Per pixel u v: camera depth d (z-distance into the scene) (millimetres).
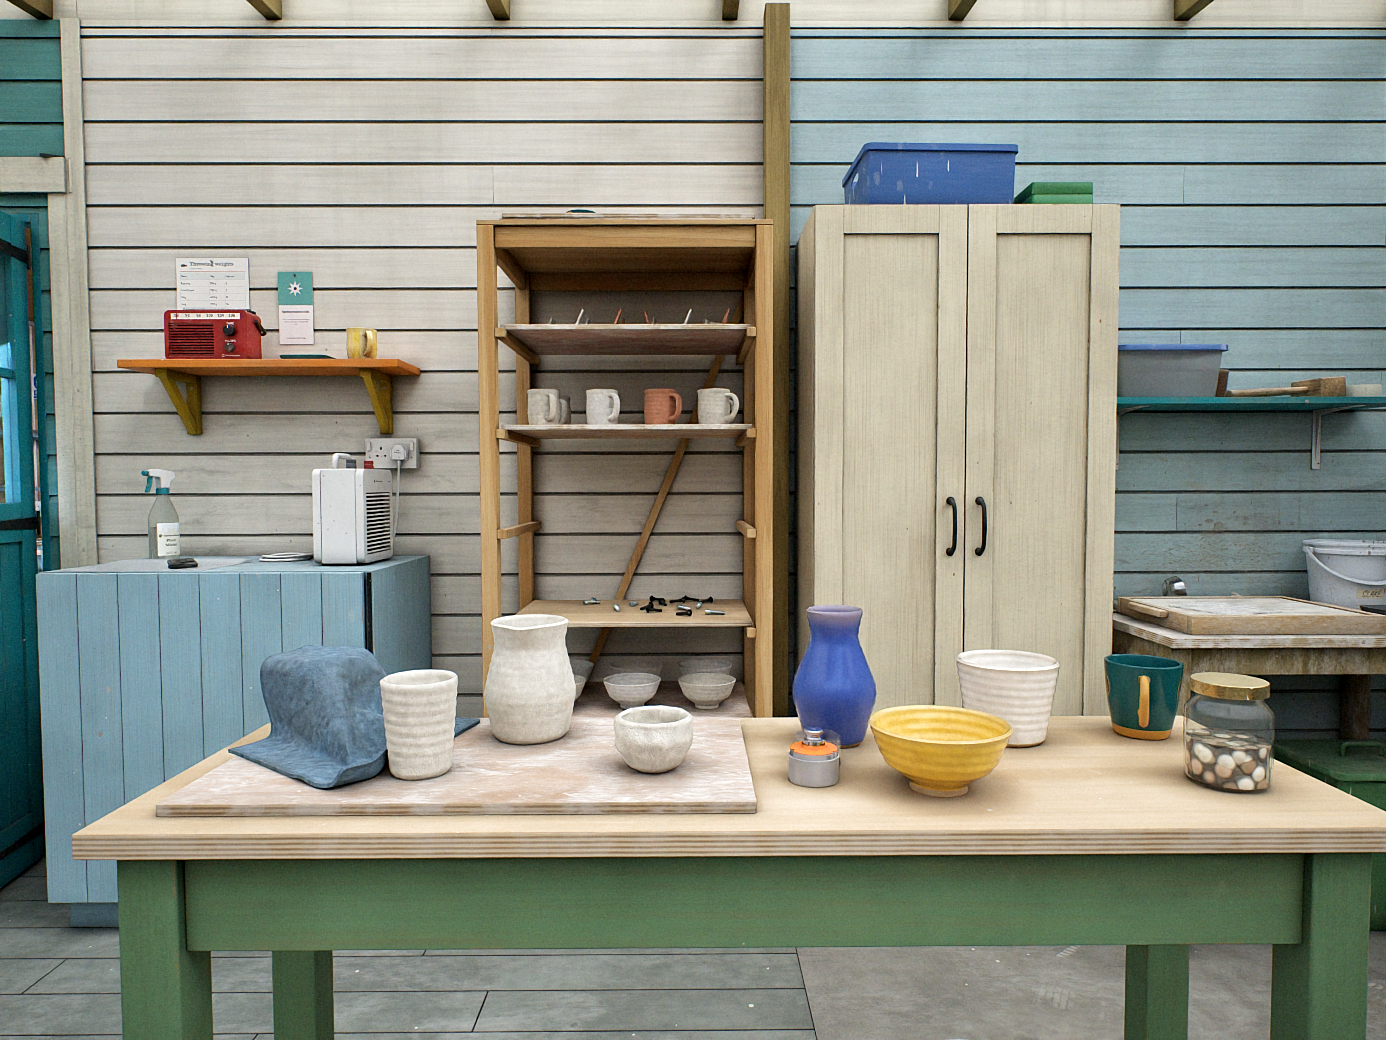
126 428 2586
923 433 2208
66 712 2122
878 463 2210
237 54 2540
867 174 2239
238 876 812
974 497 2208
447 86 2548
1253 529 2624
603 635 2609
